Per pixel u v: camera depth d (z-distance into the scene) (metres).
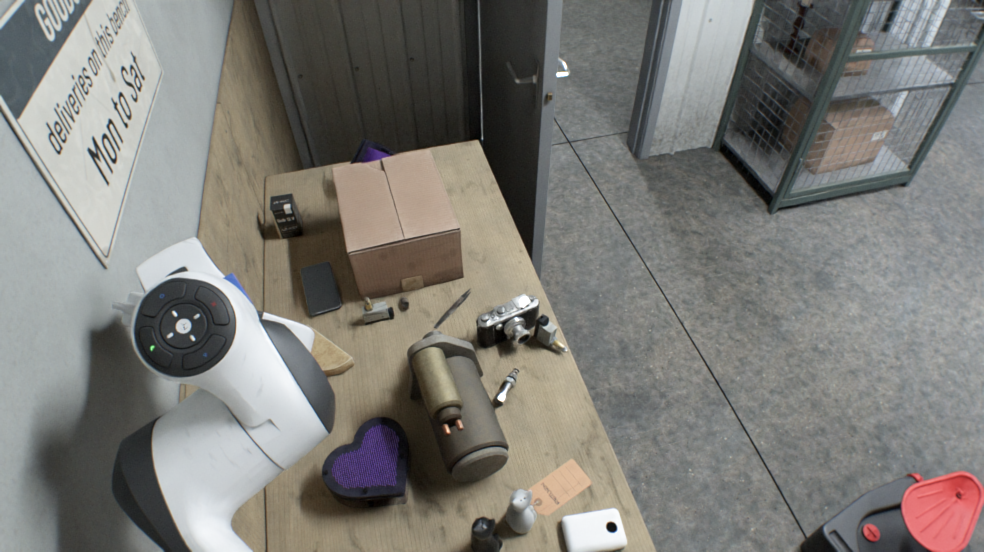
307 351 0.454
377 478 0.927
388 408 1.082
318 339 1.158
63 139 0.548
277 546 0.913
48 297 0.483
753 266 2.475
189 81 1.054
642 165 2.976
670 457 1.904
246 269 1.188
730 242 2.578
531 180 1.886
